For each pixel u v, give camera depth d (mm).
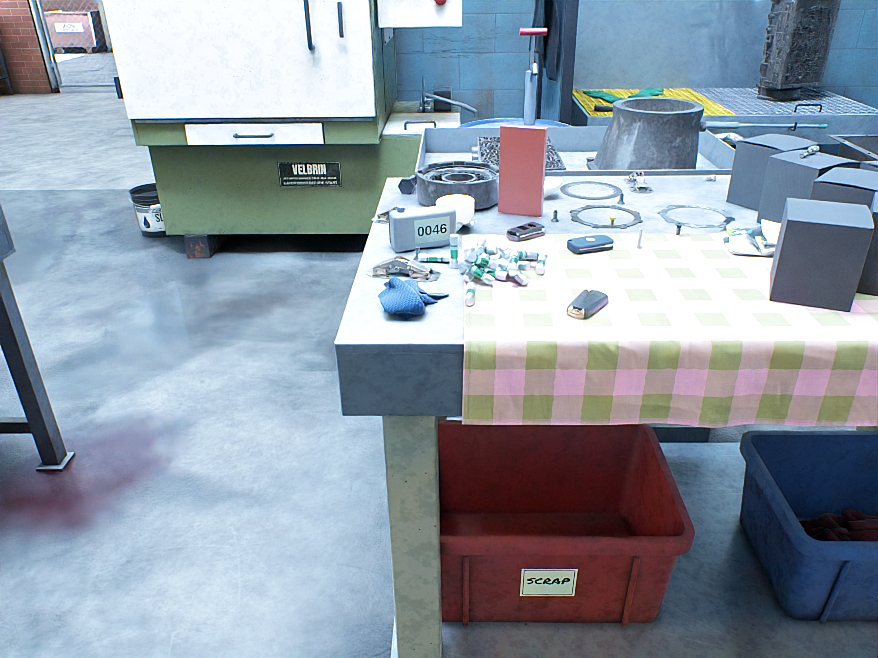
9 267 3451
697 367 884
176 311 2999
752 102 3638
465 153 2003
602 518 1581
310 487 1991
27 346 1920
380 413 934
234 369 2569
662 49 3945
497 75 4050
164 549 1788
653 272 1062
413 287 945
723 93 3869
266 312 2980
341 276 3308
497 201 1350
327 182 3352
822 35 3482
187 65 2969
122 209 4241
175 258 3533
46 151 5564
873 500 1555
